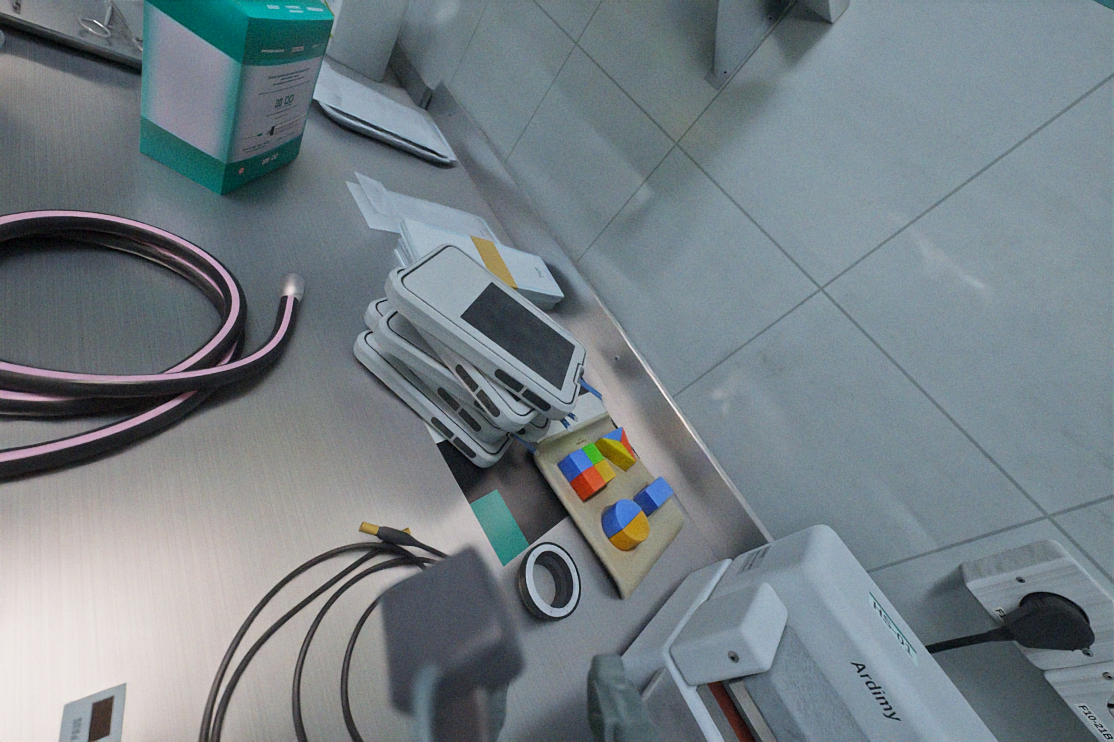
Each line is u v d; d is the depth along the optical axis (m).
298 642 0.245
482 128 0.871
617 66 0.650
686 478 0.579
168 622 0.218
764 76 0.513
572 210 0.723
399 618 0.081
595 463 0.466
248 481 0.280
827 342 0.483
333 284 0.441
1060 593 0.349
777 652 0.289
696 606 0.370
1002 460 0.395
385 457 0.353
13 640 0.186
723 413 0.567
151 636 0.212
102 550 0.220
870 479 0.463
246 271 0.384
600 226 0.686
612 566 0.409
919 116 0.421
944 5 0.405
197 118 0.373
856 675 0.296
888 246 0.443
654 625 0.379
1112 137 0.344
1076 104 0.355
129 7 0.521
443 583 0.085
